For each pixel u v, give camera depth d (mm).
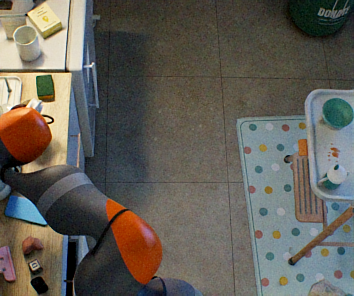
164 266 2761
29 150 1357
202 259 2787
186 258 2784
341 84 3243
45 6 2237
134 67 3197
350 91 2310
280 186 2964
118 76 3168
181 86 3167
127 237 1233
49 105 2116
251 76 3223
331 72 3271
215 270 2769
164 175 2951
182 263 2773
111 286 1224
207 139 3048
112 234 1241
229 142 3049
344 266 2812
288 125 3111
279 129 3097
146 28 3308
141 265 1223
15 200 1951
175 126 3067
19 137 1342
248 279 2761
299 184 2625
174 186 2930
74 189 1294
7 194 1940
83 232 1285
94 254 1251
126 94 3125
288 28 3376
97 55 3214
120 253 1223
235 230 2857
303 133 3097
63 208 1279
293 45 3329
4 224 1924
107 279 1221
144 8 3365
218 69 3227
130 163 2965
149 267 1234
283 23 3388
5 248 1877
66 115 2103
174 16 3355
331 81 3247
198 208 2891
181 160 2990
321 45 3343
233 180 2964
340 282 2778
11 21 2131
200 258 2789
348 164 2197
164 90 3150
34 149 1360
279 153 3040
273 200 2931
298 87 3215
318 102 2300
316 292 2700
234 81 3202
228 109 3129
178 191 2921
